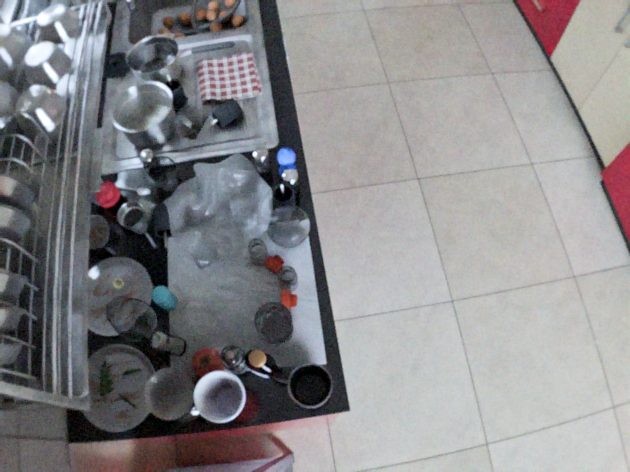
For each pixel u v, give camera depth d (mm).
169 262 1097
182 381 883
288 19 2619
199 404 864
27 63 690
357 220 2088
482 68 2452
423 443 1705
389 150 2235
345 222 2085
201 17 1680
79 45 820
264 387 980
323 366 997
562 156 2218
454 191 2141
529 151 2229
